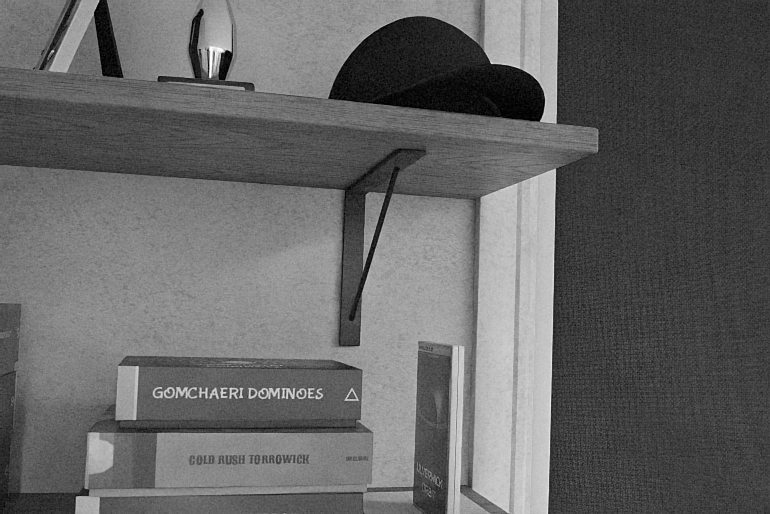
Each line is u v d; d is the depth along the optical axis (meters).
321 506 0.592
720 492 0.982
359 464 0.602
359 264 0.840
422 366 0.747
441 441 0.682
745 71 1.031
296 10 0.844
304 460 0.591
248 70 0.827
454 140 0.584
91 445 0.552
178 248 0.797
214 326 0.802
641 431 0.957
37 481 0.748
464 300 0.875
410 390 0.852
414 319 0.858
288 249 0.827
